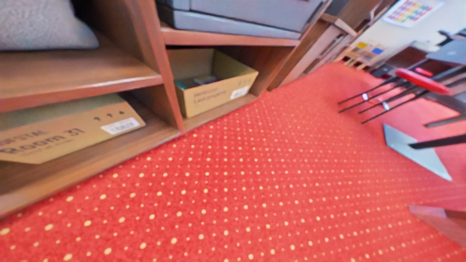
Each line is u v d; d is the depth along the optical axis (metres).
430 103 2.533
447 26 2.205
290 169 0.546
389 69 2.683
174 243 0.308
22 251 0.246
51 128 0.225
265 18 0.230
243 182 0.453
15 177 0.244
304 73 1.335
